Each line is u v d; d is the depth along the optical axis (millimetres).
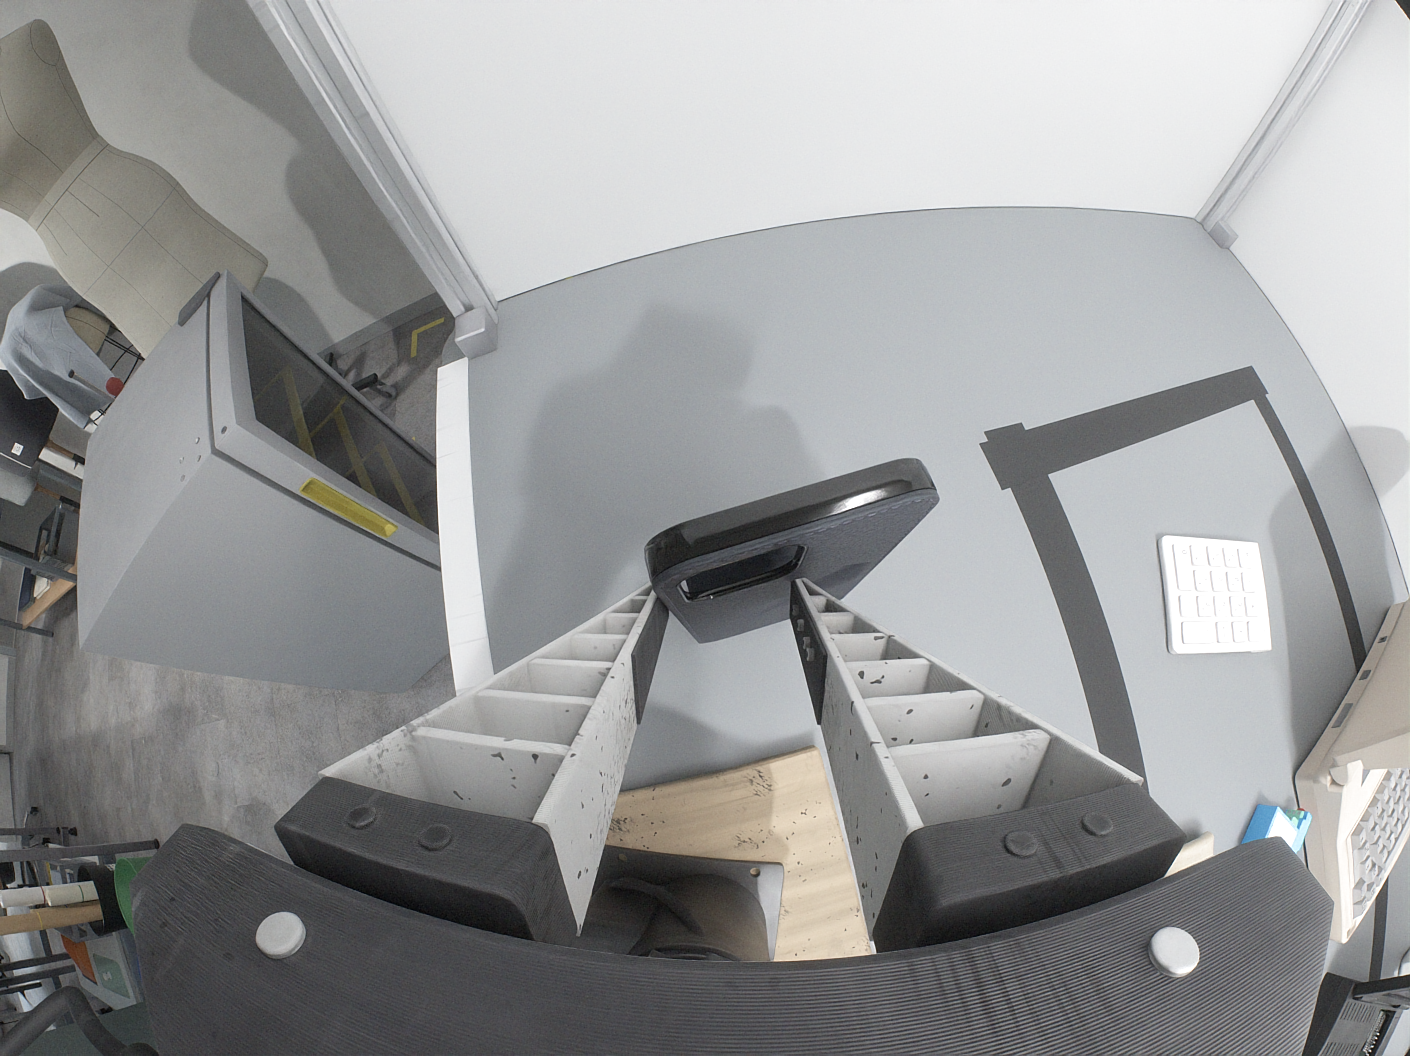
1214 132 238
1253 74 152
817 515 116
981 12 187
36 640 1432
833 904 208
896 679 98
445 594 302
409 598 866
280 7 100
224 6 385
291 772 1086
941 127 288
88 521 400
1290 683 203
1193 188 321
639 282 368
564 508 309
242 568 513
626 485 310
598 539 300
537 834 53
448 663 1157
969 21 195
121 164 402
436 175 254
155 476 391
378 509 660
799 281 353
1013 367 312
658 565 120
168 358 477
